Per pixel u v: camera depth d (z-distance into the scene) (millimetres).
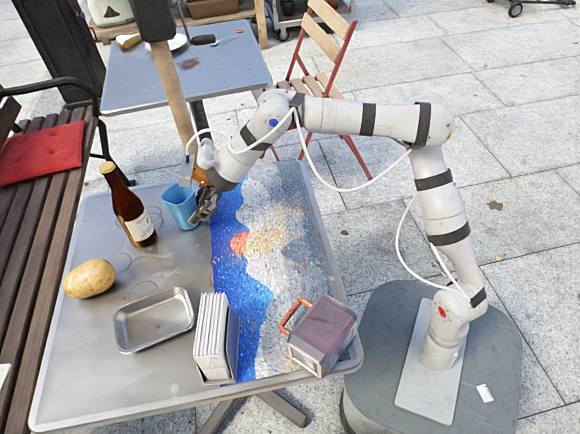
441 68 2869
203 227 962
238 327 775
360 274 1718
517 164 2139
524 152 2203
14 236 1373
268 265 876
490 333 1193
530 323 1525
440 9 3593
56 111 2683
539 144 2243
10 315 1166
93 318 809
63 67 2415
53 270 1248
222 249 912
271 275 858
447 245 871
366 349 1181
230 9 3050
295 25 3176
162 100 1368
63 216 1408
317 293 822
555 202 1940
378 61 2983
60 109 2716
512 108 2492
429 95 2637
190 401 690
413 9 3619
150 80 1467
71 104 2578
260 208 994
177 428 1338
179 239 941
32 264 1271
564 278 1650
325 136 2390
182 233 953
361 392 1098
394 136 795
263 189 1037
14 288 1217
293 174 1071
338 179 2129
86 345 770
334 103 785
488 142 2276
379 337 1204
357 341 750
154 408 685
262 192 1030
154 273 878
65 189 1540
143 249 926
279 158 2272
